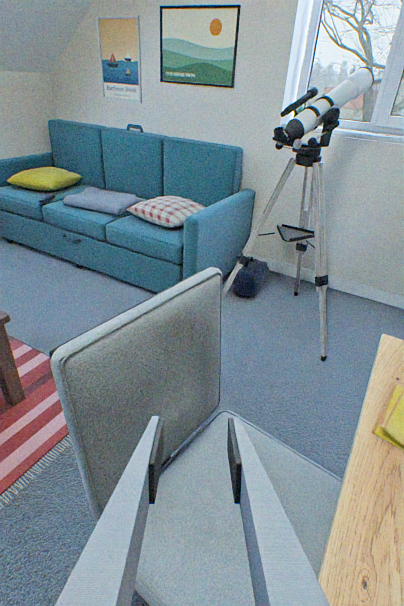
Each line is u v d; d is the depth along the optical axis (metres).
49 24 2.580
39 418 1.522
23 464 1.343
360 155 2.212
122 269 2.436
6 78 2.788
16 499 1.239
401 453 0.626
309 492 0.830
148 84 2.686
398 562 0.481
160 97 2.685
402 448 0.633
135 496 0.103
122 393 0.654
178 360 0.781
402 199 2.206
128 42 2.617
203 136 2.654
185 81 2.538
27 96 2.971
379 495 0.559
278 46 2.172
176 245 2.132
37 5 2.377
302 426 1.580
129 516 0.096
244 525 0.112
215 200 2.589
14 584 1.037
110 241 2.375
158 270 2.276
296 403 1.691
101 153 2.929
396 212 2.253
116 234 2.318
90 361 0.578
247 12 2.173
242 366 1.886
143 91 2.731
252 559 0.096
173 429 0.836
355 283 2.569
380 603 0.442
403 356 0.856
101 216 2.434
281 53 2.180
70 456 1.389
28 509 1.214
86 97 3.006
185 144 2.518
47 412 1.551
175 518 0.764
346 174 2.297
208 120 2.583
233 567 0.704
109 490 0.720
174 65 2.526
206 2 2.257
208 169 2.506
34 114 3.070
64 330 2.049
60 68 3.006
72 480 1.309
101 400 0.617
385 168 2.178
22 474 1.310
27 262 2.723
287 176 1.759
